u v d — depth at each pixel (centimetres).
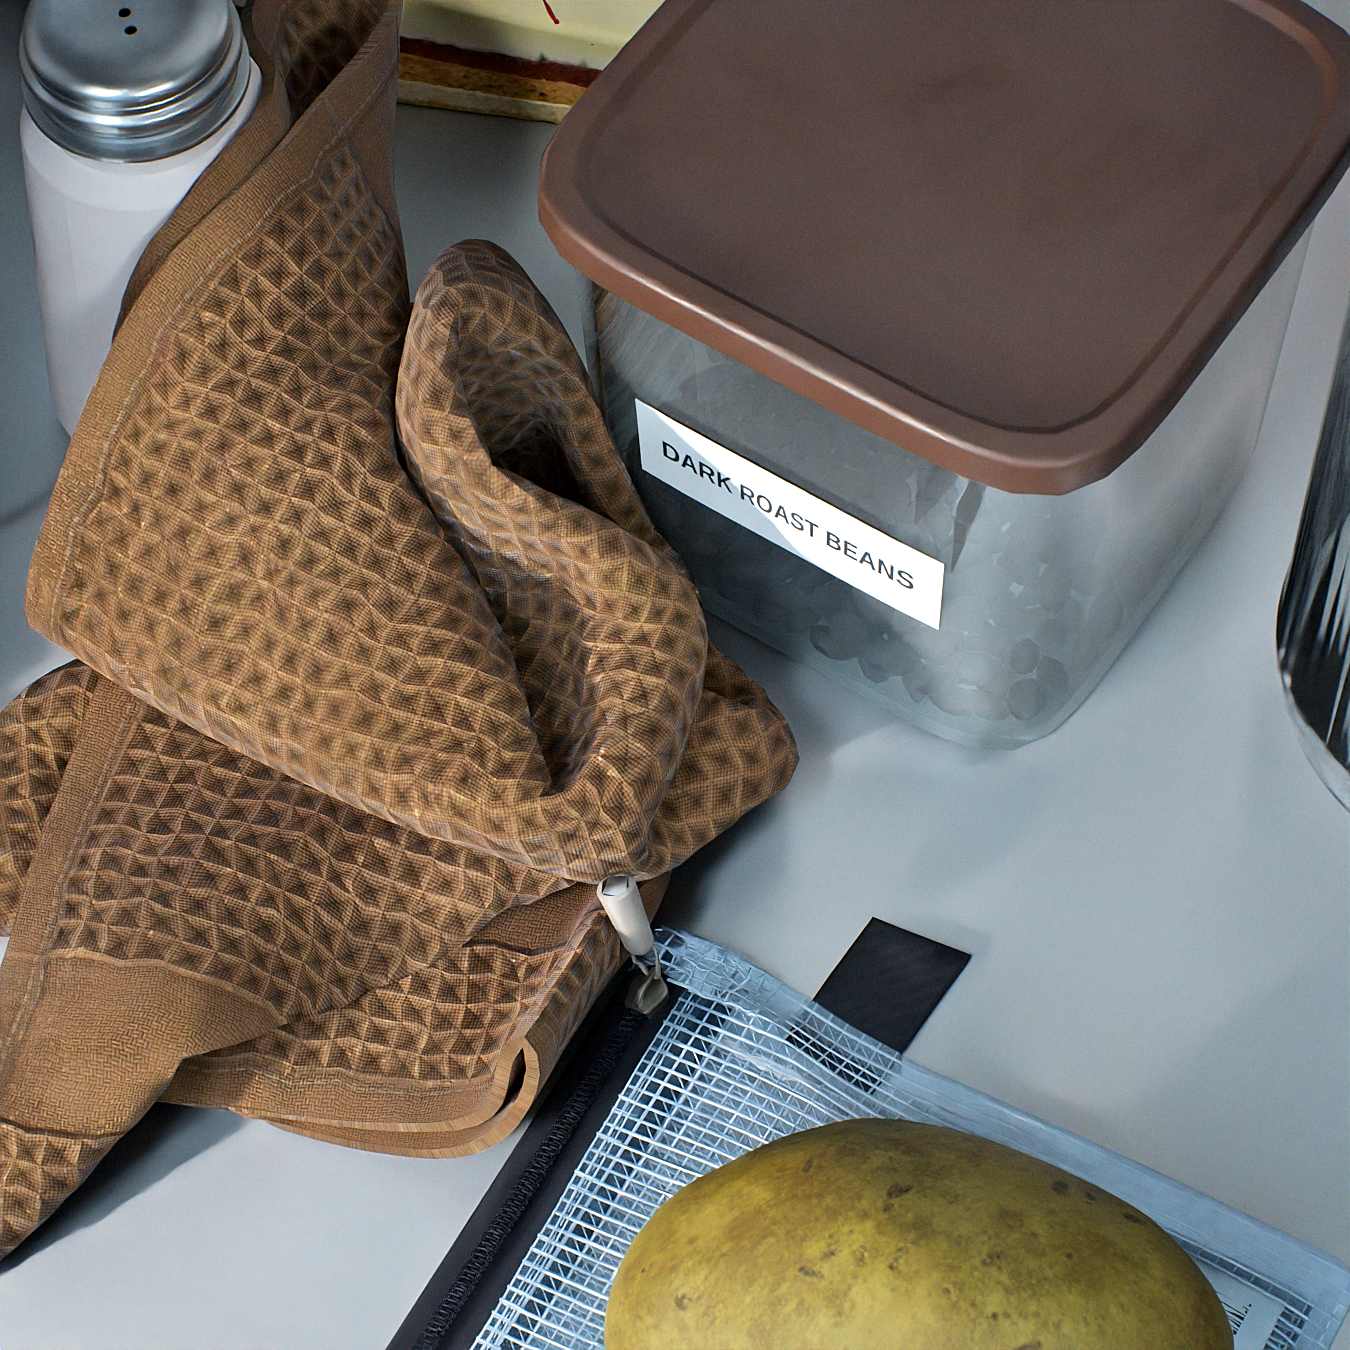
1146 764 70.9
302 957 66.3
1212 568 73.2
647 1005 67.4
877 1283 56.9
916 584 67.0
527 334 68.0
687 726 66.9
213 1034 64.8
